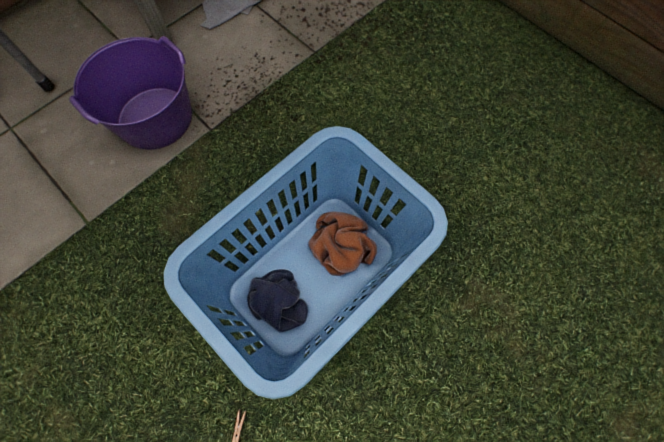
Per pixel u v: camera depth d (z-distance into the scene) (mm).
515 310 1020
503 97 1257
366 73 1280
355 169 963
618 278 1055
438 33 1347
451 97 1253
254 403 932
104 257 1049
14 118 1197
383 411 929
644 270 1064
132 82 1192
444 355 978
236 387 943
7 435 896
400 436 913
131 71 1165
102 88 1123
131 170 1141
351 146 913
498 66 1301
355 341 986
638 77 1233
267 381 718
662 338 1001
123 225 1082
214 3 1368
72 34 1317
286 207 972
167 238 1071
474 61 1307
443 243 1081
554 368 971
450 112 1233
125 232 1075
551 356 981
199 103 1227
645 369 974
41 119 1197
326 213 1061
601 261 1071
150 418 915
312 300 1017
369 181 951
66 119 1198
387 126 1210
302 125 1205
